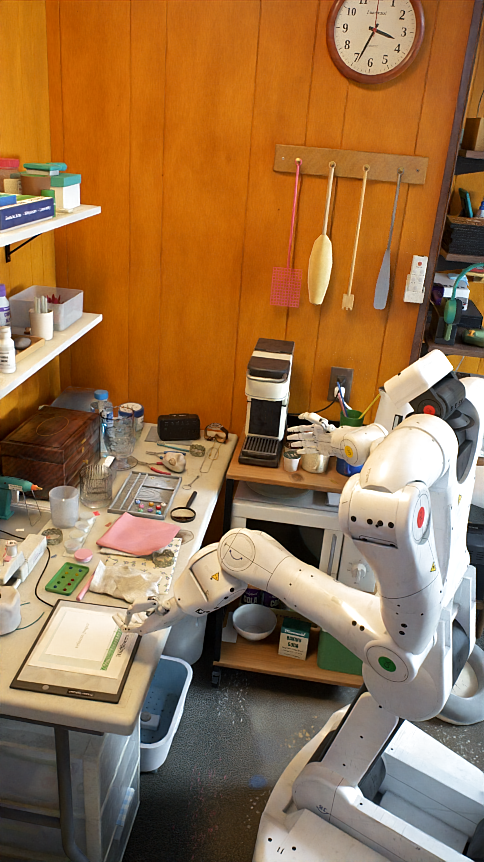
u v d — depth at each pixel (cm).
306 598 111.2
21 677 122.7
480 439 116.8
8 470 176.7
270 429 199.2
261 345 199.4
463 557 122.0
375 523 91.4
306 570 113.8
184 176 196.5
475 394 116.8
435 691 116.9
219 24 179.4
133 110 191.2
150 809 181.3
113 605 143.5
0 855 163.7
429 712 119.1
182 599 121.5
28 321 184.5
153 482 191.2
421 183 186.7
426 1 170.7
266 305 208.4
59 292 216.4
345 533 95.6
